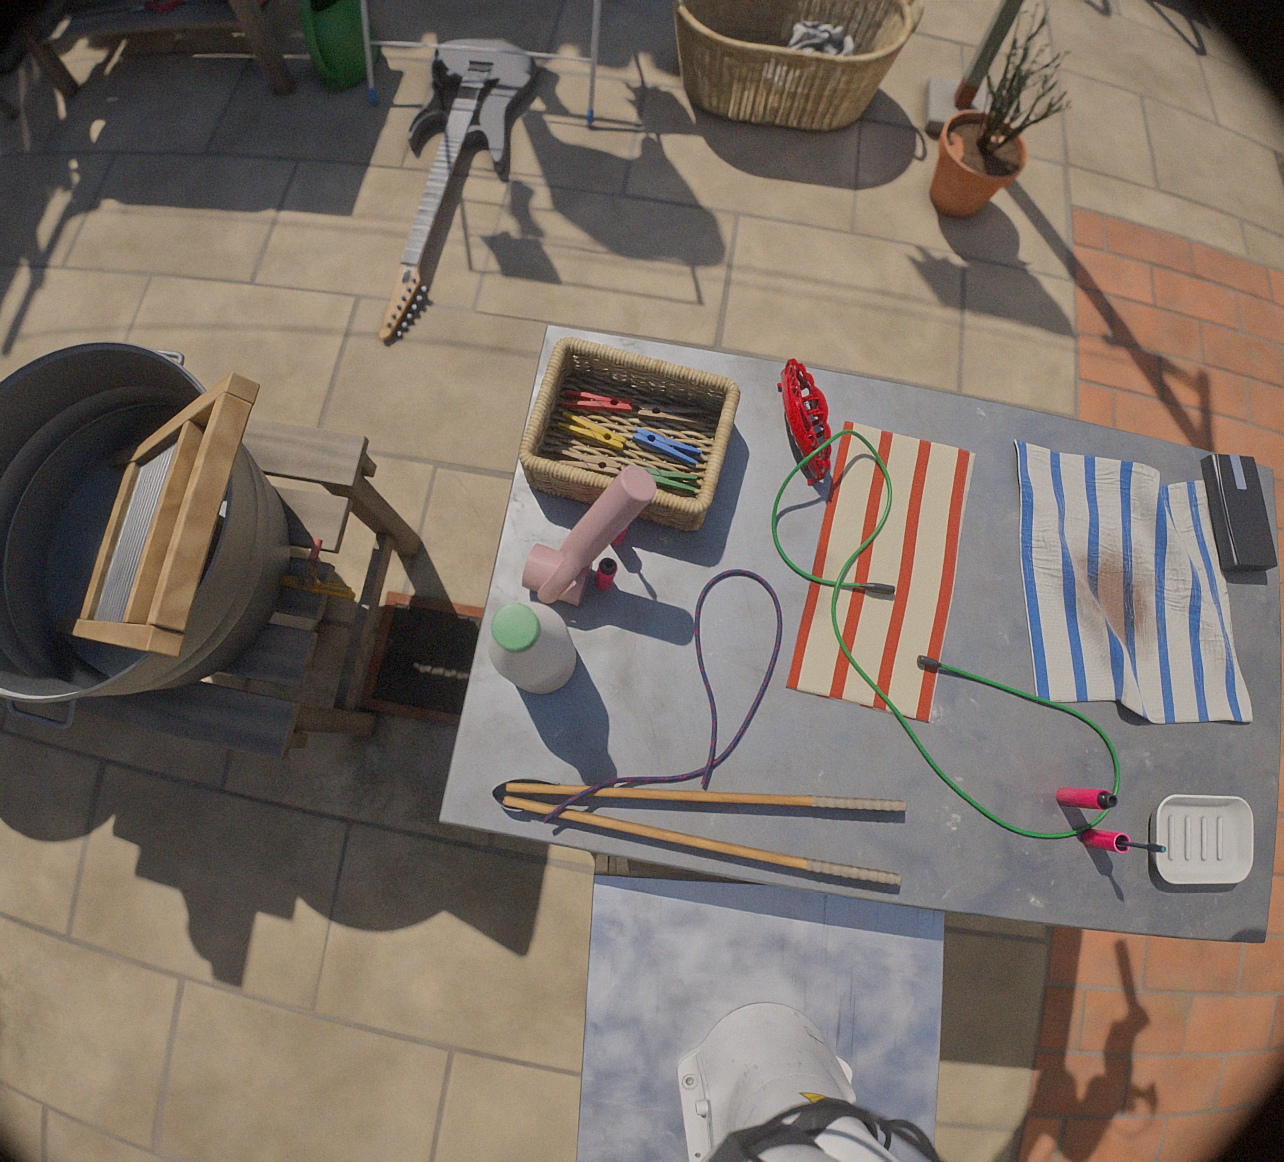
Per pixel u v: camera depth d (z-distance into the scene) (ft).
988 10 6.460
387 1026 4.565
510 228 5.841
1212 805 2.236
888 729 2.331
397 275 5.757
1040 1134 4.370
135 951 4.654
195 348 5.628
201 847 4.809
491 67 6.039
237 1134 4.397
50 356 3.003
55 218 5.956
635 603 2.422
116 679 2.672
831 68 5.280
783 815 2.275
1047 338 5.633
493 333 5.633
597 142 6.037
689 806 2.282
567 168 5.975
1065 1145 4.346
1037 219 5.884
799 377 2.463
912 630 2.393
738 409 2.572
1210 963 4.589
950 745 2.319
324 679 5.057
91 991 4.584
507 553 2.461
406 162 5.999
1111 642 2.324
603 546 2.121
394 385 5.543
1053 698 2.344
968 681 2.363
